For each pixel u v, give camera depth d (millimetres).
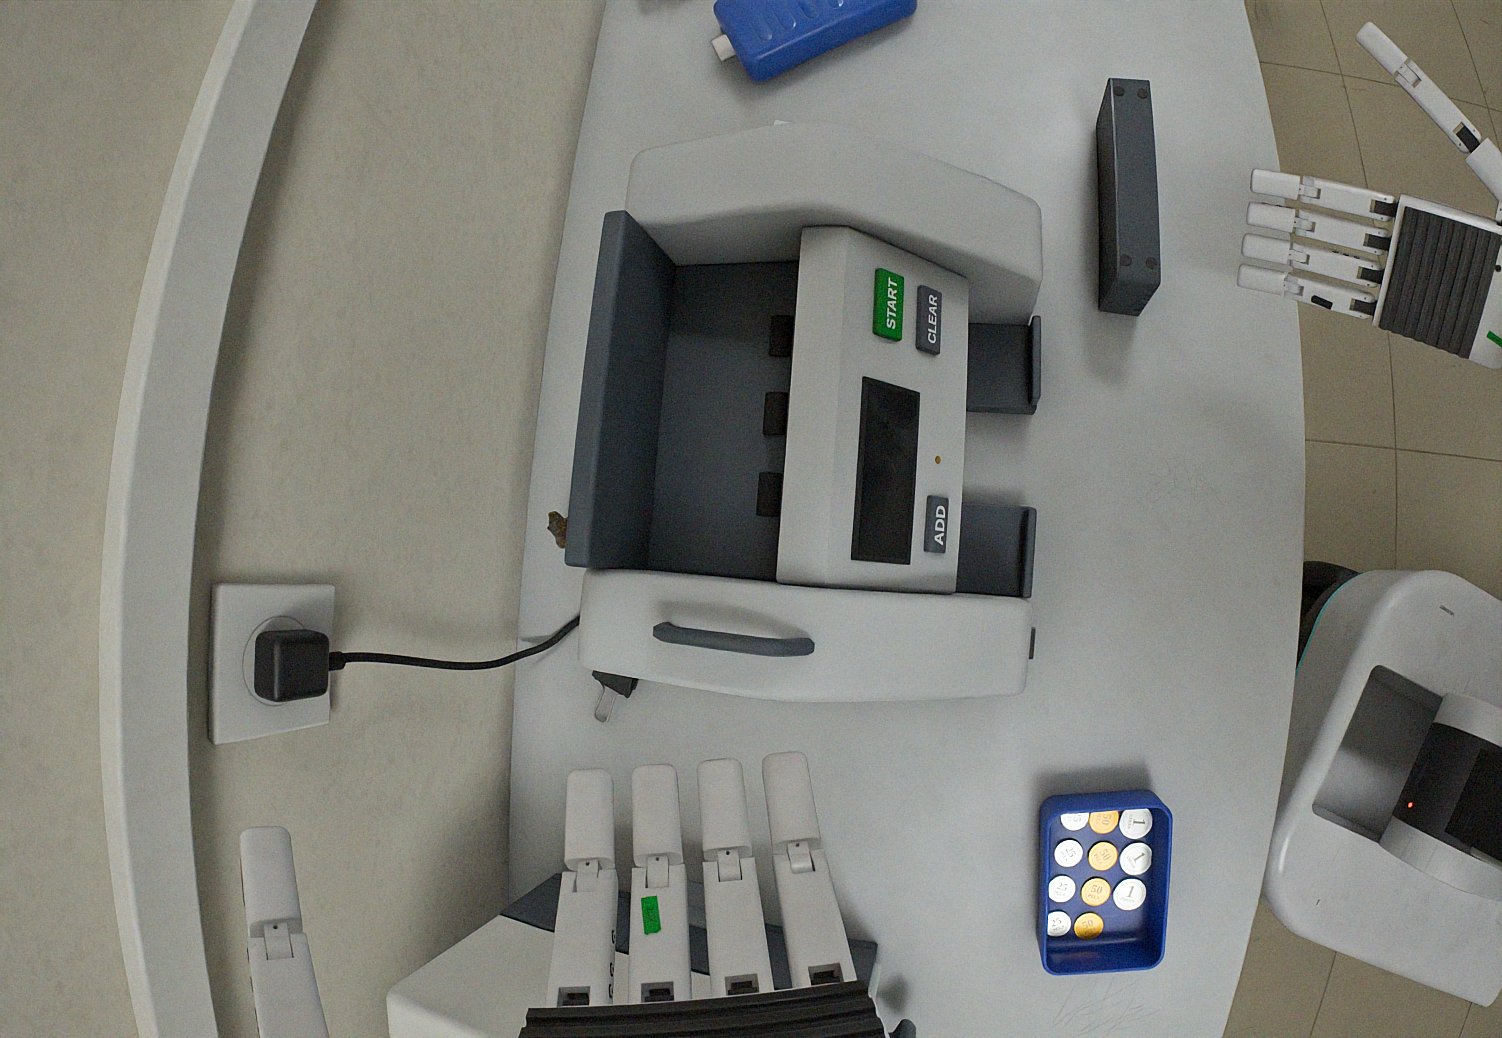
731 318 406
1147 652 441
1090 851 435
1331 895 675
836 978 152
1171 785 429
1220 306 440
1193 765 426
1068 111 477
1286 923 696
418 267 440
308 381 362
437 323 466
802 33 506
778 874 182
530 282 571
